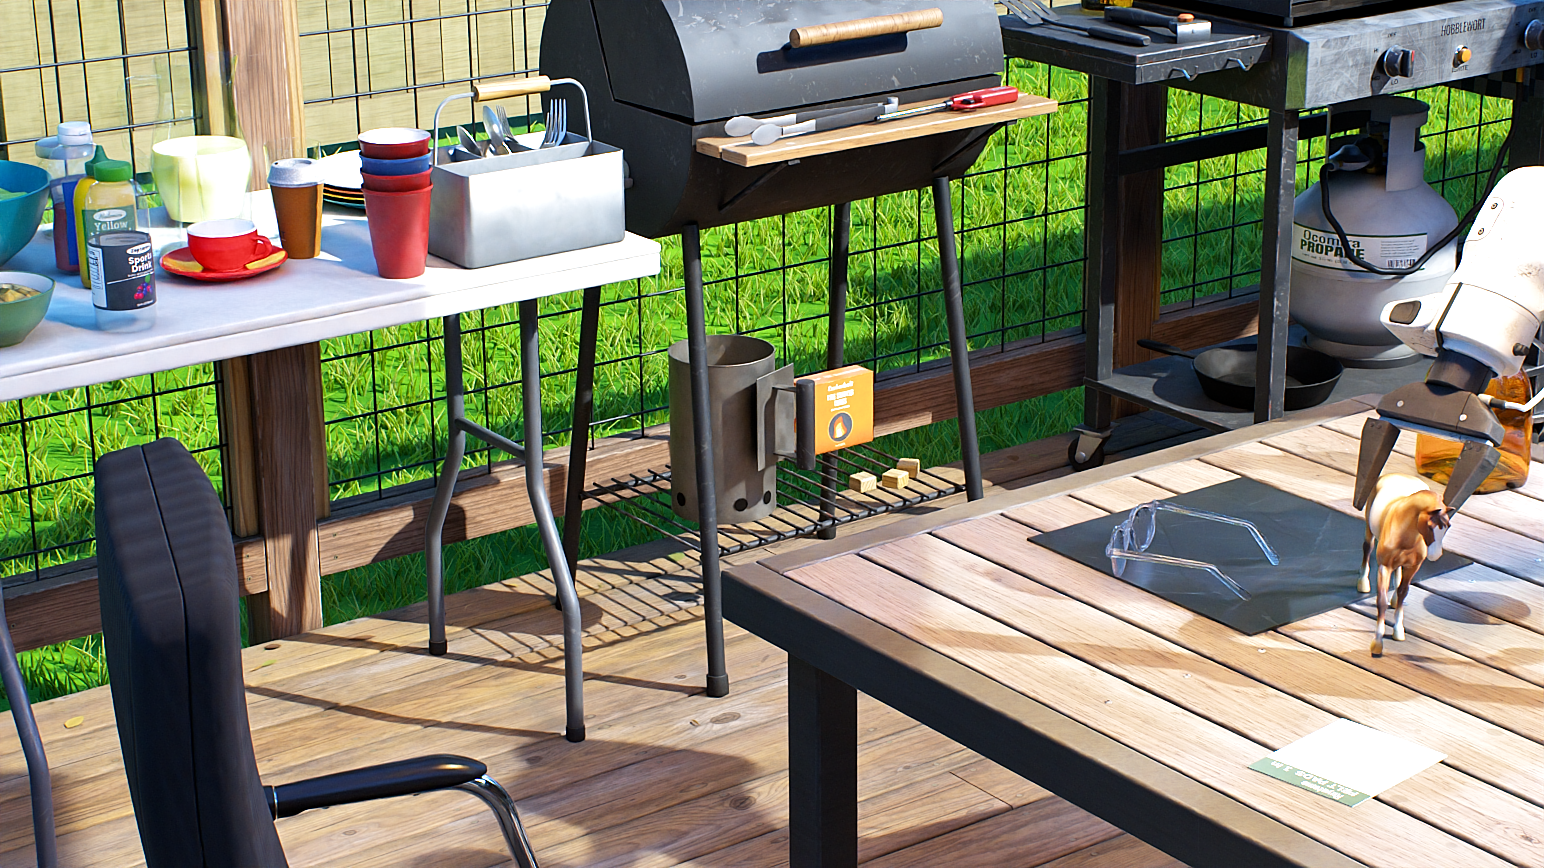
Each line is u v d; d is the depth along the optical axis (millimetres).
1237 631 2527
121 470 2365
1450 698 2389
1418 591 2616
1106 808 2274
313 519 4439
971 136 4303
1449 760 2275
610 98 4117
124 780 3976
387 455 6574
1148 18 4557
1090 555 2699
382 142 3669
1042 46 4555
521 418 6672
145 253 3417
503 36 9762
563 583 4015
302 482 4411
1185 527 2769
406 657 4377
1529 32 4783
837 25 4015
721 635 4209
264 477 4368
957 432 6635
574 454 4445
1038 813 3851
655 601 4586
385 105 9530
